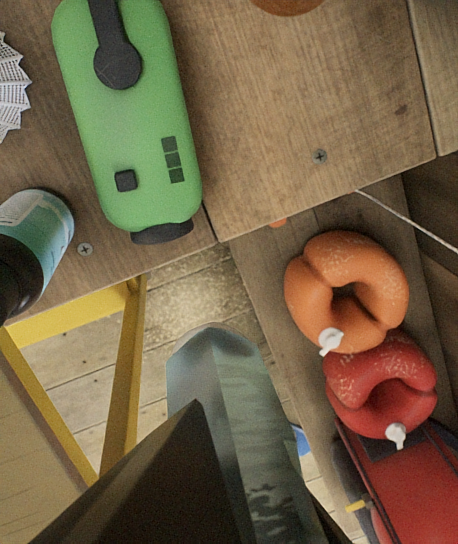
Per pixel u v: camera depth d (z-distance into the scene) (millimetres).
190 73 277
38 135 279
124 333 760
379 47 285
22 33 260
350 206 785
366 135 302
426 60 290
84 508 59
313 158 302
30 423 360
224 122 289
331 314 728
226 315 1165
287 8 268
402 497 733
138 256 312
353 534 1480
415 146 308
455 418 971
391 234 812
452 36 287
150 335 1160
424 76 295
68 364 1161
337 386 789
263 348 1210
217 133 291
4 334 368
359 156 306
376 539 845
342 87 290
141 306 855
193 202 267
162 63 239
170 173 258
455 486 717
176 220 271
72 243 304
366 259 690
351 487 816
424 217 762
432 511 701
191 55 274
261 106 288
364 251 697
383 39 283
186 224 278
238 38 274
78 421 1221
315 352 876
